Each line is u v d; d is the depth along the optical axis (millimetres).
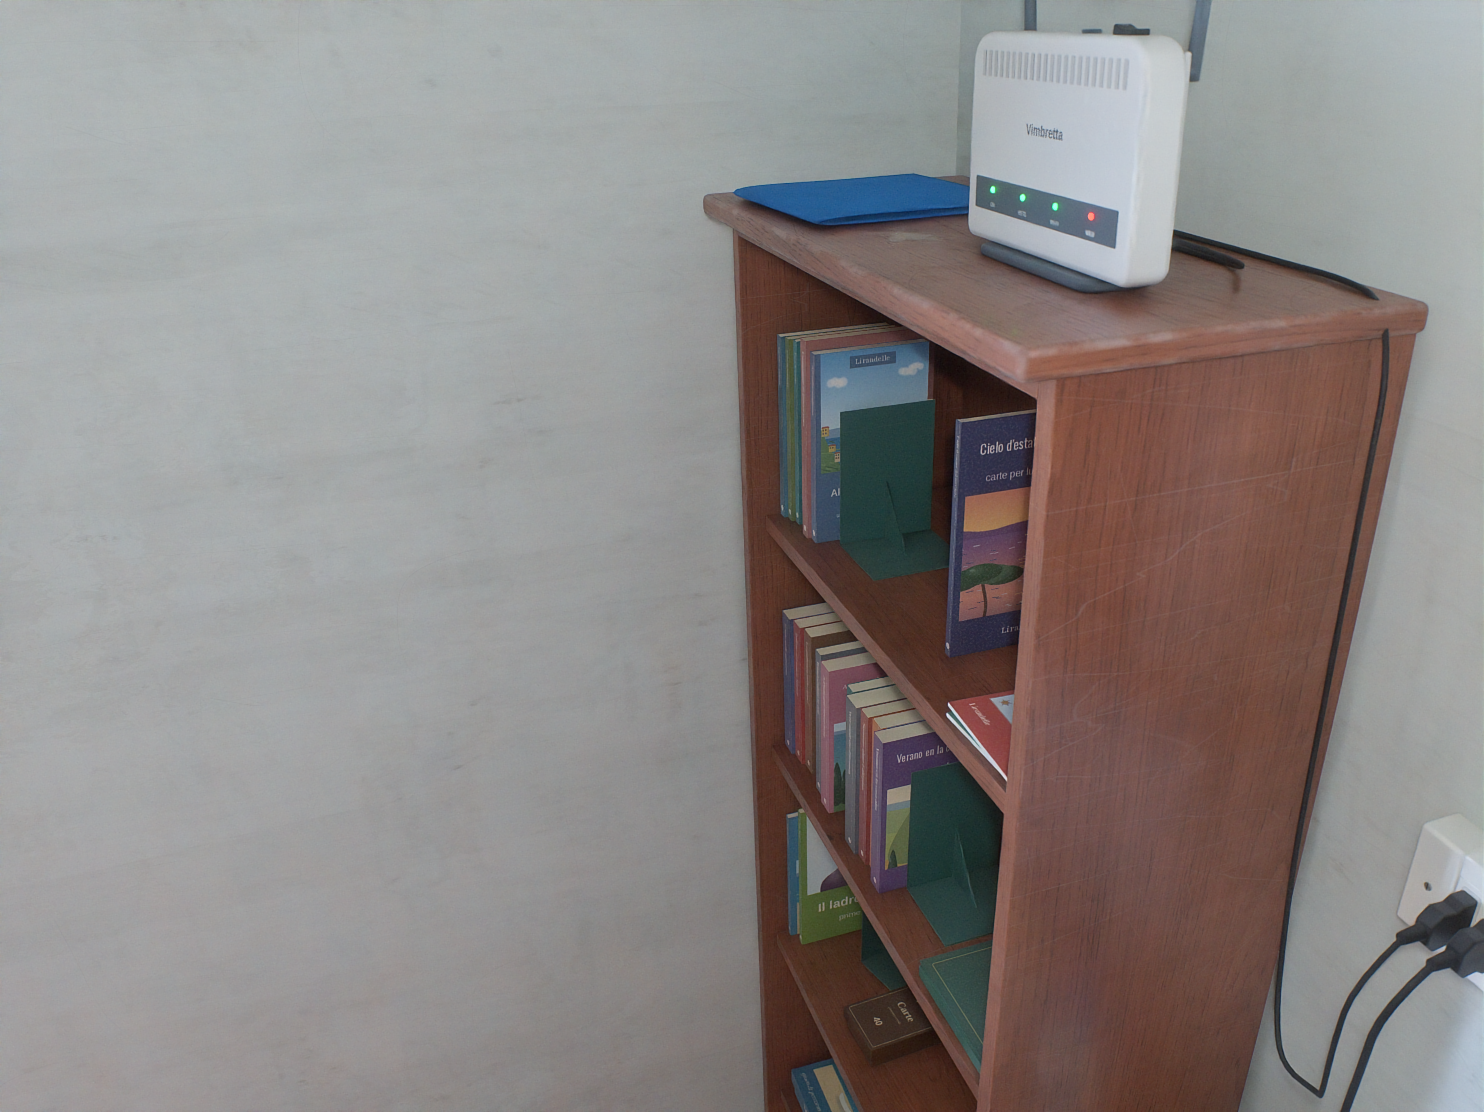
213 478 1124
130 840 1250
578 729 1372
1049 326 635
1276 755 802
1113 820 775
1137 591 698
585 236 1143
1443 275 680
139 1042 1358
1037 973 816
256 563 1171
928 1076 1290
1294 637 759
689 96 1119
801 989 1426
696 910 1544
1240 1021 925
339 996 1421
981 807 1130
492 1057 1539
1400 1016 806
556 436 1217
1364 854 819
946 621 963
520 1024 1531
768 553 1267
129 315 1041
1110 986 849
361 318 1108
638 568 1310
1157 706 744
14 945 1256
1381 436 711
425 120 1054
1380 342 680
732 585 1358
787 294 1153
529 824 1405
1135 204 651
